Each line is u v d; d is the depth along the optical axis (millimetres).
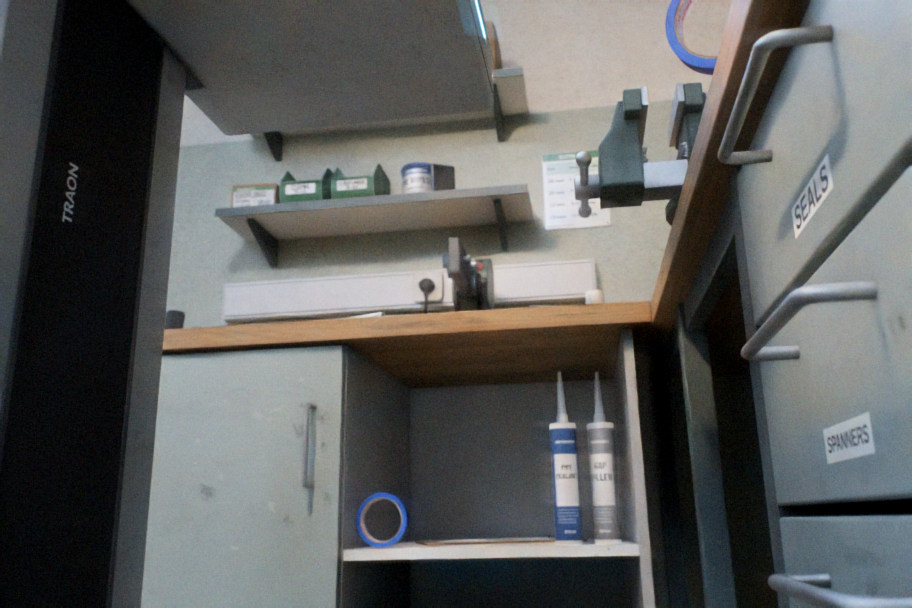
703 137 735
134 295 674
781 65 590
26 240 545
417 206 1964
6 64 538
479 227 2097
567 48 2199
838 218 457
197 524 1403
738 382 1892
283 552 1367
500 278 2008
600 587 1790
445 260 1605
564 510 1408
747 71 485
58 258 579
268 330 1461
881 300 400
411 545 1539
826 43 457
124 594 633
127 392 653
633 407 1363
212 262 2189
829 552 515
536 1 2253
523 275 2001
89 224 618
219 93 828
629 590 1779
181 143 2307
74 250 598
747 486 1827
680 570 1737
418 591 1847
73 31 612
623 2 2210
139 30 707
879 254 398
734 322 1375
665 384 1730
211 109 860
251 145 2270
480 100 853
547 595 1802
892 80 368
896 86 364
